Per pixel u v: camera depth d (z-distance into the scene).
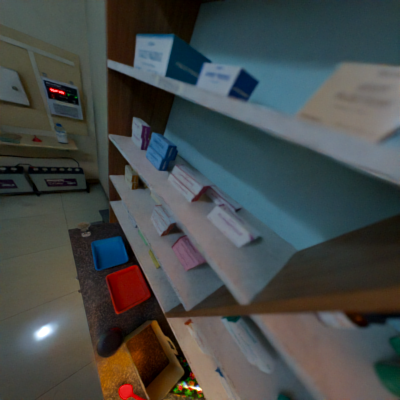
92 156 2.065
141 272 0.831
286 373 0.314
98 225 0.982
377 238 0.175
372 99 0.131
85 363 0.969
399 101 0.121
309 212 0.299
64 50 1.207
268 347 0.341
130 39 0.369
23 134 1.502
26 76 1.226
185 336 0.469
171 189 0.365
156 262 0.597
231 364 0.297
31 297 1.133
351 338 0.204
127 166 0.629
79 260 0.777
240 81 0.224
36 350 0.948
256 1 0.287
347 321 0.183
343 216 0.262
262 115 0.131
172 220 0.452
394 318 0.160
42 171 1.703
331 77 0.148
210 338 0.319
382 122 0.130
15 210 1.637
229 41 0.343
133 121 0.494
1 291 1.107
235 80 0.220
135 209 0.559
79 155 1.971
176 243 0.433
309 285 0.155
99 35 0.998
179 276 0.407
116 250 0.882
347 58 0.219
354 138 0.094
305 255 0.267
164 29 0.382
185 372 0.523
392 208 0.219
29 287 1.174
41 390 0.845
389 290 0.097
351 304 0.114
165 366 0.577
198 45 0.408
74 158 1.973
